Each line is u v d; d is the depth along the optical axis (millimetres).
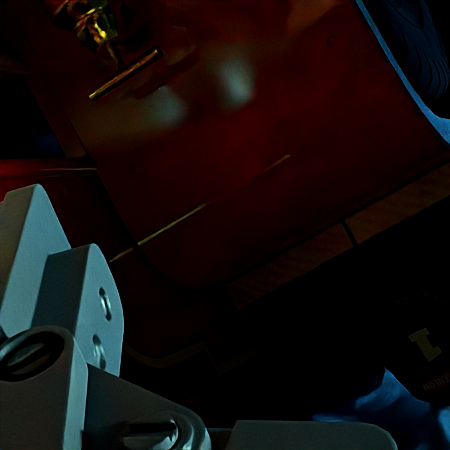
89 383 126
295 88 917
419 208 1010
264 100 929
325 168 934
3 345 129
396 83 888
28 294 143
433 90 1535
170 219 978
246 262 1025
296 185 945
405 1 1727
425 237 1113
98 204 976
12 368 126
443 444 1521
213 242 988
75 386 120
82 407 120
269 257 1055
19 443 111
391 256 1118
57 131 1012
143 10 967
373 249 1113
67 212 918
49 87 1011
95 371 128
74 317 140
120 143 987
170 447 111
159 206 979
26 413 115
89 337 142
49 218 163
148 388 884
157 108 969
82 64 995
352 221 1036
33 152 1269
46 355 125
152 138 974
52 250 160
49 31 1006
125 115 983
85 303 145
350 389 1304
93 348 146
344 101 904
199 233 981
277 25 919
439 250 1126
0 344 131
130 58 976
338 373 1297
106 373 127
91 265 154
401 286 1137
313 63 909
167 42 960
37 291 148
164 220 980
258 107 932
